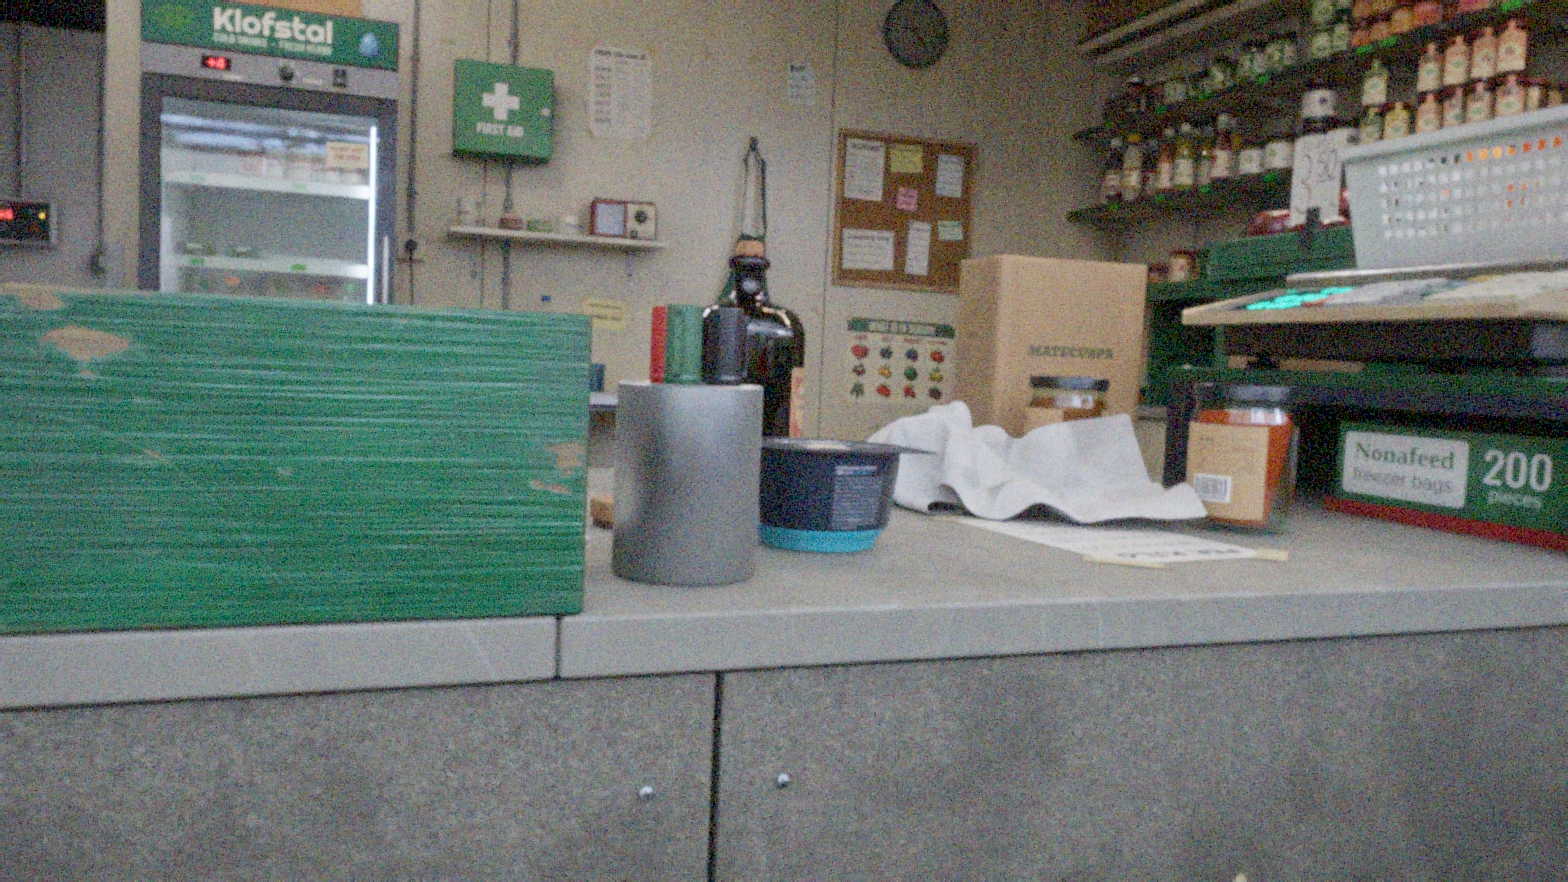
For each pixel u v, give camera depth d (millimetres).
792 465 633
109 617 410
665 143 3832
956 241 4212
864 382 4141
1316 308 914
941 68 4152
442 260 3620
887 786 526
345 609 437
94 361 403
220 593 422
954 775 538
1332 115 3225
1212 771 590
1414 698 633
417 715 453
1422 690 635
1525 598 651
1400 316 833
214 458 418
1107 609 555
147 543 413
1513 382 789
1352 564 687
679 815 493
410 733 453
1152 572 629
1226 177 3602
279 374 423
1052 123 4323
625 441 544
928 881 537
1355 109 3385
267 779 436
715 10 3855
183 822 427
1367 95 3052
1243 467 791
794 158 3989
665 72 3814
